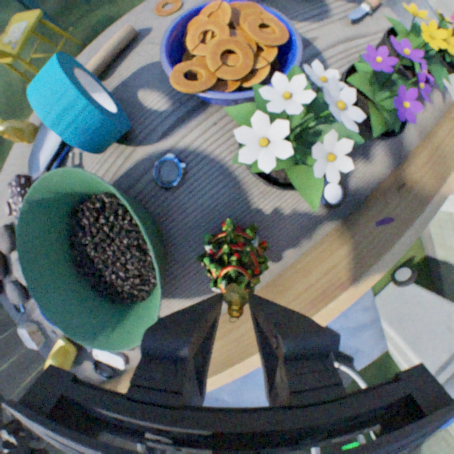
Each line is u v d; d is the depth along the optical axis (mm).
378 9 186
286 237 265
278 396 59
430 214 140
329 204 240
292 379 51
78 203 229
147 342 60
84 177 170
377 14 190
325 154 111
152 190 252
